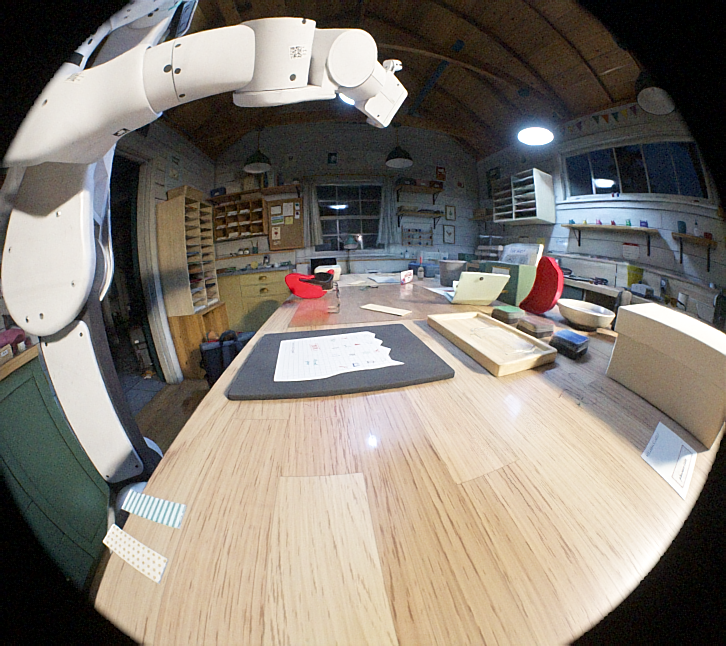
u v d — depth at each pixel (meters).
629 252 0.785
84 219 0.108
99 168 0.138
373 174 2.495
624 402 0.093
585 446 0.079
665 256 0.441
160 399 1.375
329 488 0.092
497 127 1.776
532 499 0.065
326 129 2.253
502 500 0.071
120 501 0.146
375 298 0.531
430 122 1.862
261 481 0.093
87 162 0.080
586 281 1.024
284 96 0.138
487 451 0.103
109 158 0.153
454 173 2.585
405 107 2.234
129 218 3.122
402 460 0.108
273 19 0.061
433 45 0.728
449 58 0.774
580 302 0.317
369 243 4.198
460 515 0.070
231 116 1.732
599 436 0.079
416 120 1.847
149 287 1.368
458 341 0.246
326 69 0.137
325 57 0.124
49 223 0.066
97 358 0.172
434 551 0.056
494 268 0.489
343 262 2.714
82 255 0.116
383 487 0.092
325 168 2.424
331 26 1.006
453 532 0.062
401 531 0.068
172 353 1.593
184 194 1.387
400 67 0.207
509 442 0.105
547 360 0.183
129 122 0.077
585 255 1.258
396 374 0.189
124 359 2.002
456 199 2.698
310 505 0.082
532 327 0.256
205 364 1.302
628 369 0.107
